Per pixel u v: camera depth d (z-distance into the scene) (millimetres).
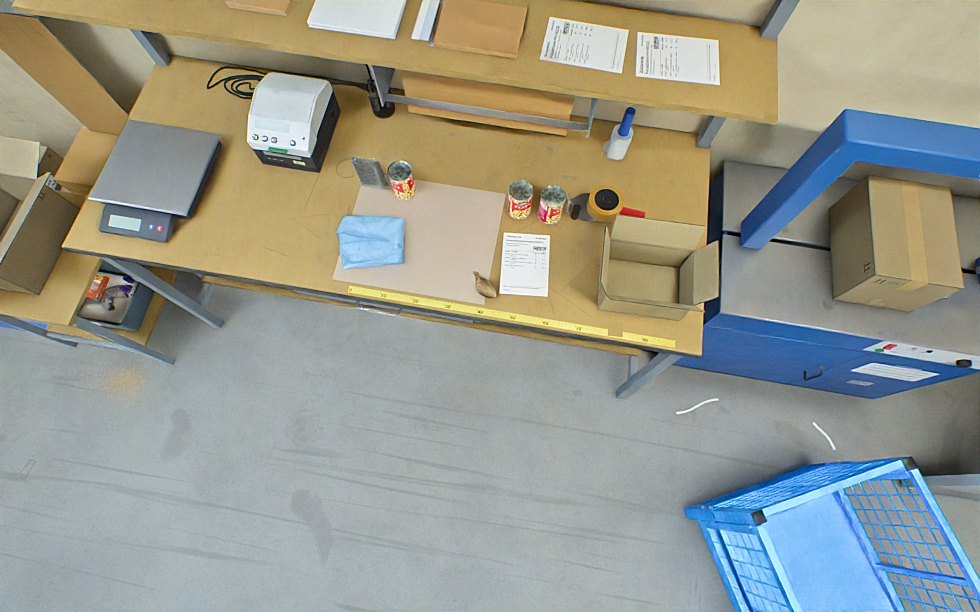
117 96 2182
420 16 1336
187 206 1602
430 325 2489
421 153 1748
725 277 1719
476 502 2223
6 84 2240
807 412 2373
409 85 1505
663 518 2212
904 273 1507
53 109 2359
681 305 1408
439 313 1576
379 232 1623
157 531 2168
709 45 1336
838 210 1749
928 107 1535
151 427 2310
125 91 2140
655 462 2289
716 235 1859
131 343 2119
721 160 1905
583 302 1575
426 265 1607
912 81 1463
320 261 1609
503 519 2202
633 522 2205
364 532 2178
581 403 2373
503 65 1305
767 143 1785
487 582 2121
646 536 2187
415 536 2175
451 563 2142
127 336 2249
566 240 1645
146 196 1612
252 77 1841
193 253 1612
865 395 2262
